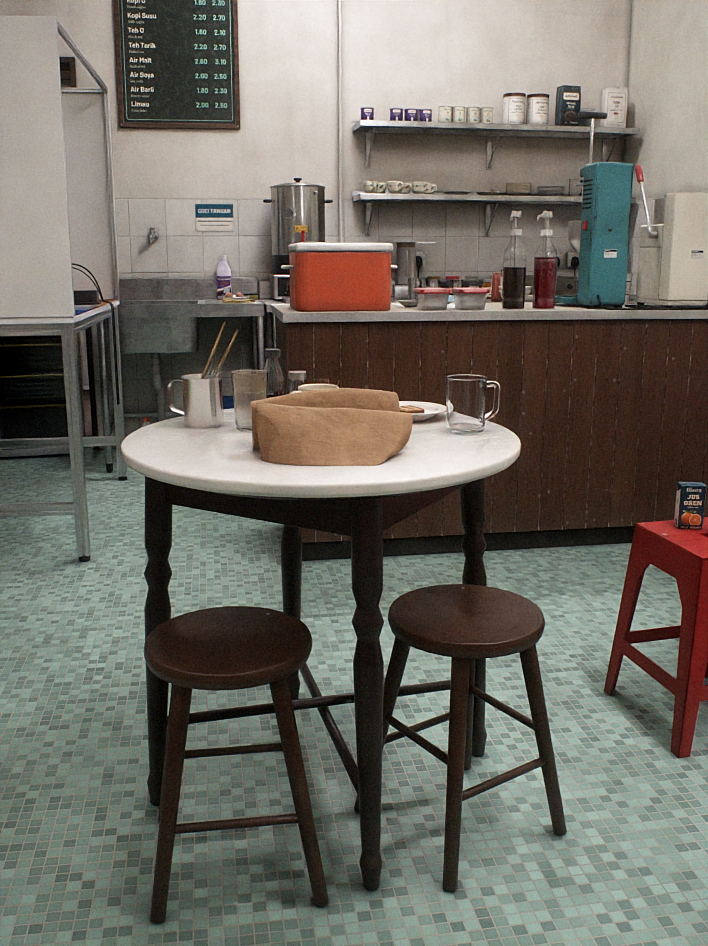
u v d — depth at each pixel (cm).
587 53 502.4
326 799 181.0
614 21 500.5
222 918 147.6
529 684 162.5
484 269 521.7
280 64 478.1
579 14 496.6
